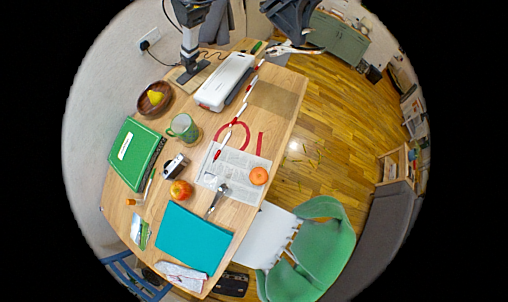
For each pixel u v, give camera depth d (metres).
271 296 0.297
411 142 1.326
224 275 0.802
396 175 0.876
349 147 1.283
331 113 1.414
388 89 1.748
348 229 0.293
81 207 0.231
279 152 0.497
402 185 0.571
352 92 1.555
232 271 0.890
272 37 1.924
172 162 0.420
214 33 0.655
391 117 1.471
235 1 0.696
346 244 0.260
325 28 1.325
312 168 1.217
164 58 0.576
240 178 0.467
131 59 0.381
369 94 1.585
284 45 0.225
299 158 1.248
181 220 0.401
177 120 0.449
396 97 1.710
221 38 0.716
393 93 1.738
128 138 0.467
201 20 0.298
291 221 0.670
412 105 1.102
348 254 0.235
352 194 1.119
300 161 1.239
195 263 0.361
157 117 0.547
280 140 0.511
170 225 0.392
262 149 0.500
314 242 0.401
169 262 0.352
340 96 1.509
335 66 1.731
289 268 0.407
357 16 0.812
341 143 1.297
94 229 0.303
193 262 0.362
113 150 0.449
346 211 1.067
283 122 0.535
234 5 0.731
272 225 0.665
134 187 0.403
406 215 0.354
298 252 0.442
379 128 1.378
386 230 0.530
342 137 1.319
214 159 0.475
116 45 0.245
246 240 0.639
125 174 0.417
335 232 0.326
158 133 0.472
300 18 0.140
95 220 0.339
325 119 1.385
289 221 0.670
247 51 1.101
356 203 1.084
